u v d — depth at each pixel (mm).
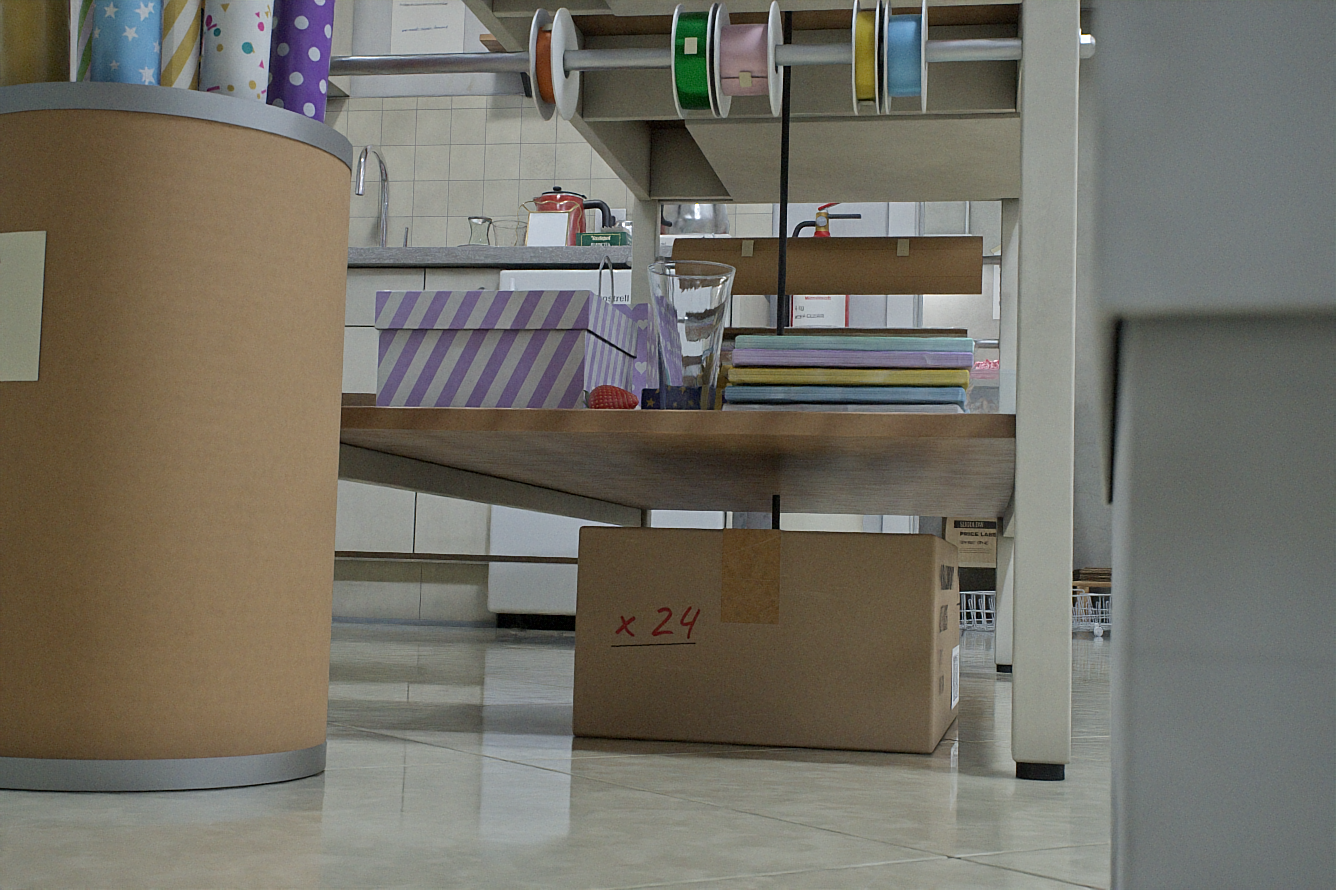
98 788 999
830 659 1378
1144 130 167
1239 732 163
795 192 2704
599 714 1415
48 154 1030
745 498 2306
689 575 1408
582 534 1430
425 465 1706
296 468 1082
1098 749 1447
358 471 1524
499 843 853
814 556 1388
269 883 730
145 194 1028
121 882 724
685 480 1914
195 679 1024
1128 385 169
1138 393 168
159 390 1023
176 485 1024
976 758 1339
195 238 1037
